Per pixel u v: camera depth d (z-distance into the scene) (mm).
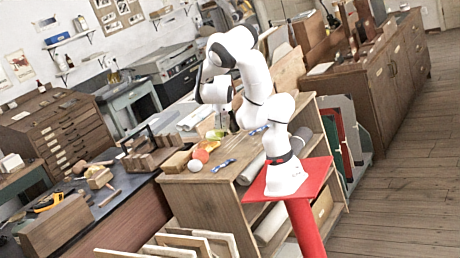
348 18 4444
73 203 2113
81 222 2141
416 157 3483
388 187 3245
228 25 5199
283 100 1913
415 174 3281
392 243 2709
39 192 4483
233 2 5174
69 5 5190
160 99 5417
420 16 4522
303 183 1980
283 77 3567
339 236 2930
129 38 5841
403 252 2611
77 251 2128
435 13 6085
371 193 3247
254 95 1835
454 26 6042
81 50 5277
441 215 2790
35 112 4385
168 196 2426
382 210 3028
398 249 2646
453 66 4880
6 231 2432
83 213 2150
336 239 2913
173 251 1979
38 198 2733
